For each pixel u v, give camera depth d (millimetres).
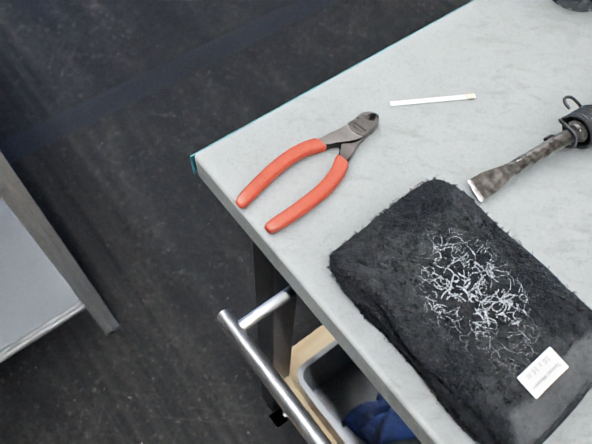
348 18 1890
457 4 1949
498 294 408
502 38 593
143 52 1771
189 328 1326
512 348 390
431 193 456
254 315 511
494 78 564
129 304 1350
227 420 1225
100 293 1361
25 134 1590
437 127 528
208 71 1742
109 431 1204
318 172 497
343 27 1867
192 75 1731
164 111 1654
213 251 1430
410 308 401
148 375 1267
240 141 510
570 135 501
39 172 1528
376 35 1854
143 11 1865
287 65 1769
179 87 1704
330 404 1036
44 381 1251
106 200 1493
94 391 1245
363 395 1047
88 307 1155
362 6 1923
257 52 1792
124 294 1362
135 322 1328
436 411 397
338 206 480
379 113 534
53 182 1514
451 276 414
